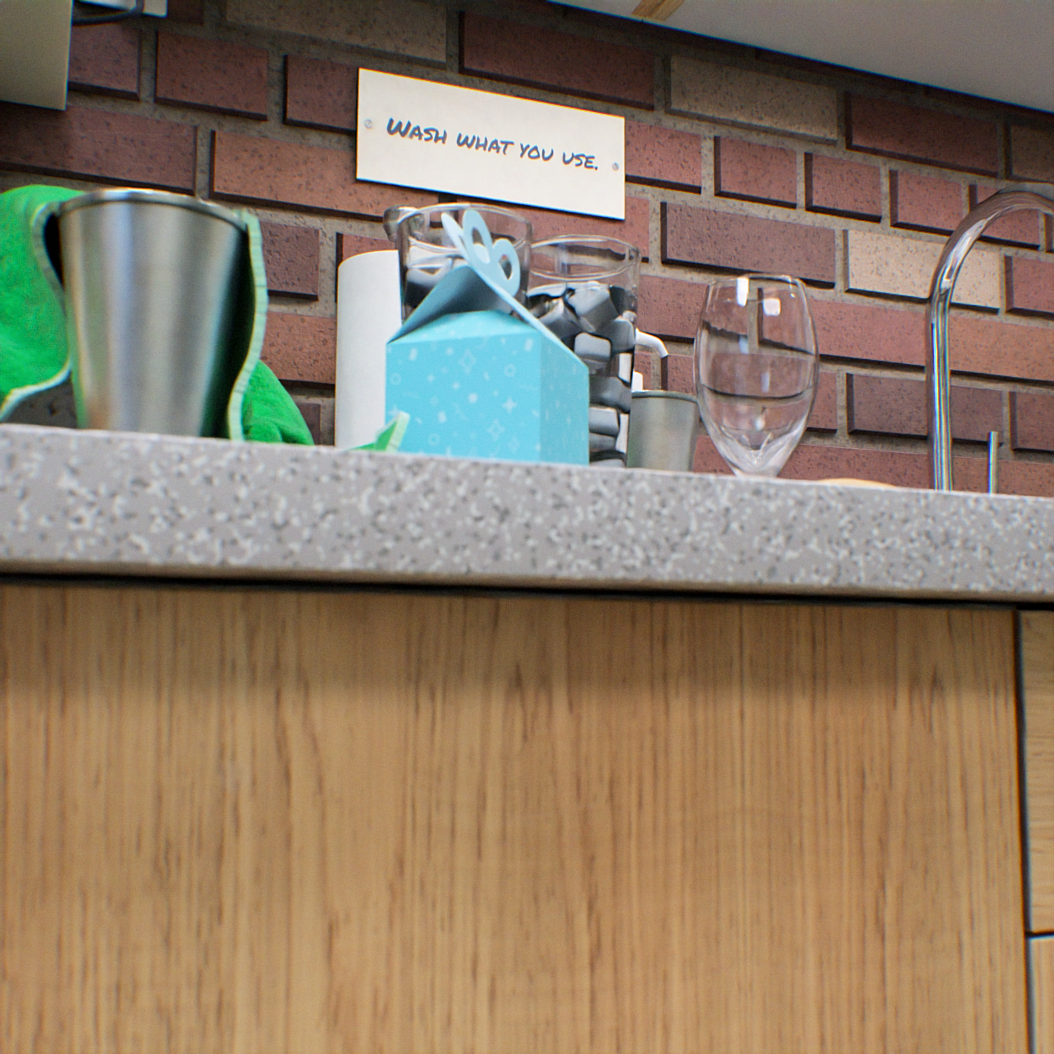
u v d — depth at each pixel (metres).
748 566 0.449
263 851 0.414
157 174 1.012
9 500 0.358
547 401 0.553
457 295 0.584
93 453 0.368
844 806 0.503
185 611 0.412
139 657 0.405
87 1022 0.389
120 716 0.401
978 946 0.521
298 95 1.062
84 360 0.490
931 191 1.319
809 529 0.461
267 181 1.045
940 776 0.522
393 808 0.432
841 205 1.271
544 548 0.420
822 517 0.464
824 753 0.501
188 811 0.406
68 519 0.363
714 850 0.478
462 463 0.411
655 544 0.436
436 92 1.106
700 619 0.486
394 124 1.088
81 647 0.399
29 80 0.932
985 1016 0.519
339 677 0.429
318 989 0.417
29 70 0.916
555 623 0.462
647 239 1.181
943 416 1.176
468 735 0.445
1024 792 0.540
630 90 1.189
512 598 0.457
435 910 0.434
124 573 0.405
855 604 0.538
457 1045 0.433
